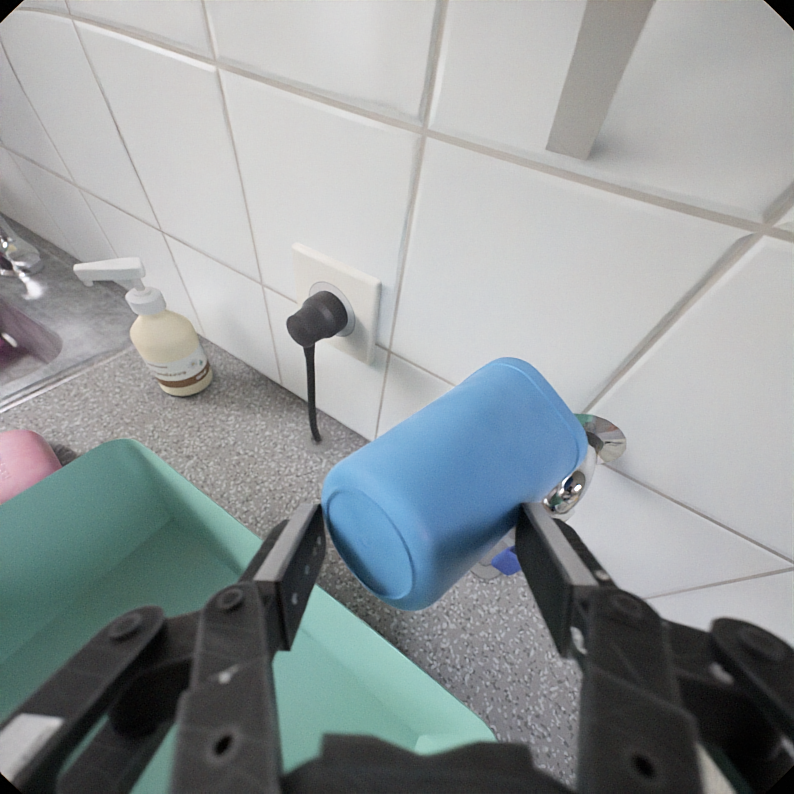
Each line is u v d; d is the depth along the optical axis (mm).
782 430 163
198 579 281
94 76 268
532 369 144
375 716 241
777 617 235
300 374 387
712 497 204
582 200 149
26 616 240
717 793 241
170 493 270
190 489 231
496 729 248
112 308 485
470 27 135
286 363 389
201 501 232
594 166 140
